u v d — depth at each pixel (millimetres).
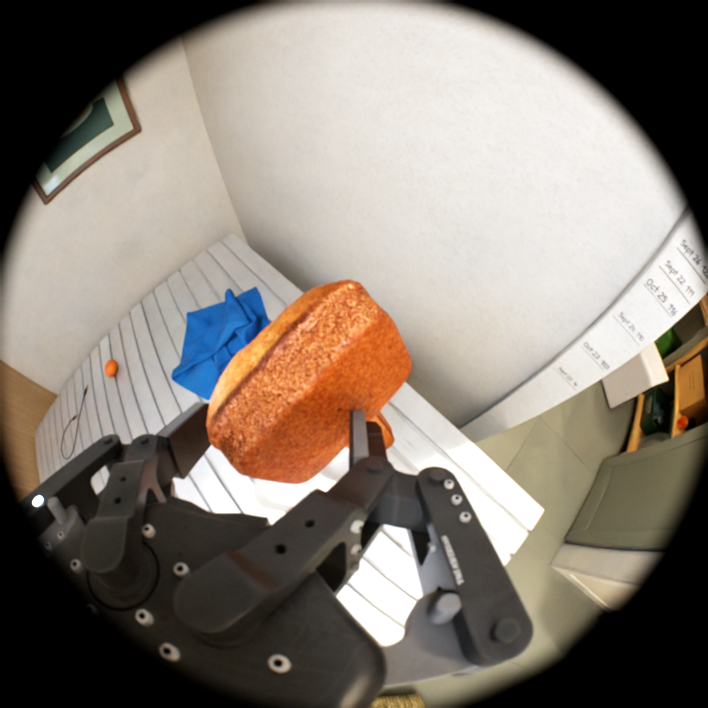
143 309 655
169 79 350
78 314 683
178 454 83
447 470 69
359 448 83
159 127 489
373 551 359
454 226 325
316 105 304
